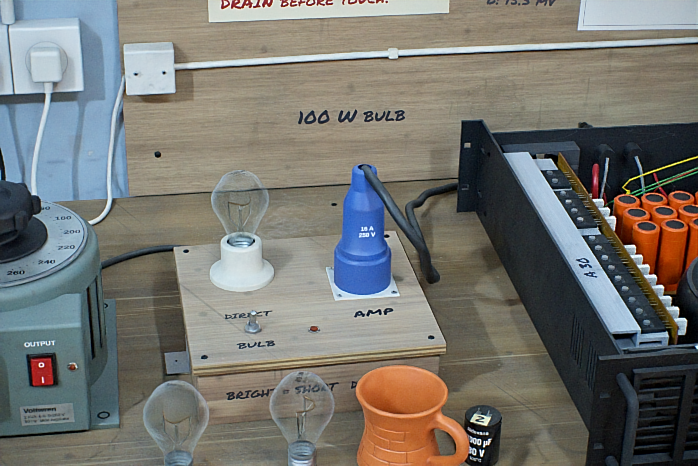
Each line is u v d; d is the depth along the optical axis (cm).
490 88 192.2
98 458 140.8
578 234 157.2
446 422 132.1
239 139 190.0
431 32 187.1
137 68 179.5
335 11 183.3
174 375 154.0
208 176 191.8
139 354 157.6
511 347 160.0
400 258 161.7
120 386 152.0
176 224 185.0
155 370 154.8
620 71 194.1
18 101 184.6
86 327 147.4
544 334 158.9
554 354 155.4
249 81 186.3
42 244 146.3
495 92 192.6
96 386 150.8
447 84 191.0
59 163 189.6
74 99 185.7
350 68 187.7
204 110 187.2
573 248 154.2
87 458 140.8
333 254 162.3
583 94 194.9
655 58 194.0
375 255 152.5
